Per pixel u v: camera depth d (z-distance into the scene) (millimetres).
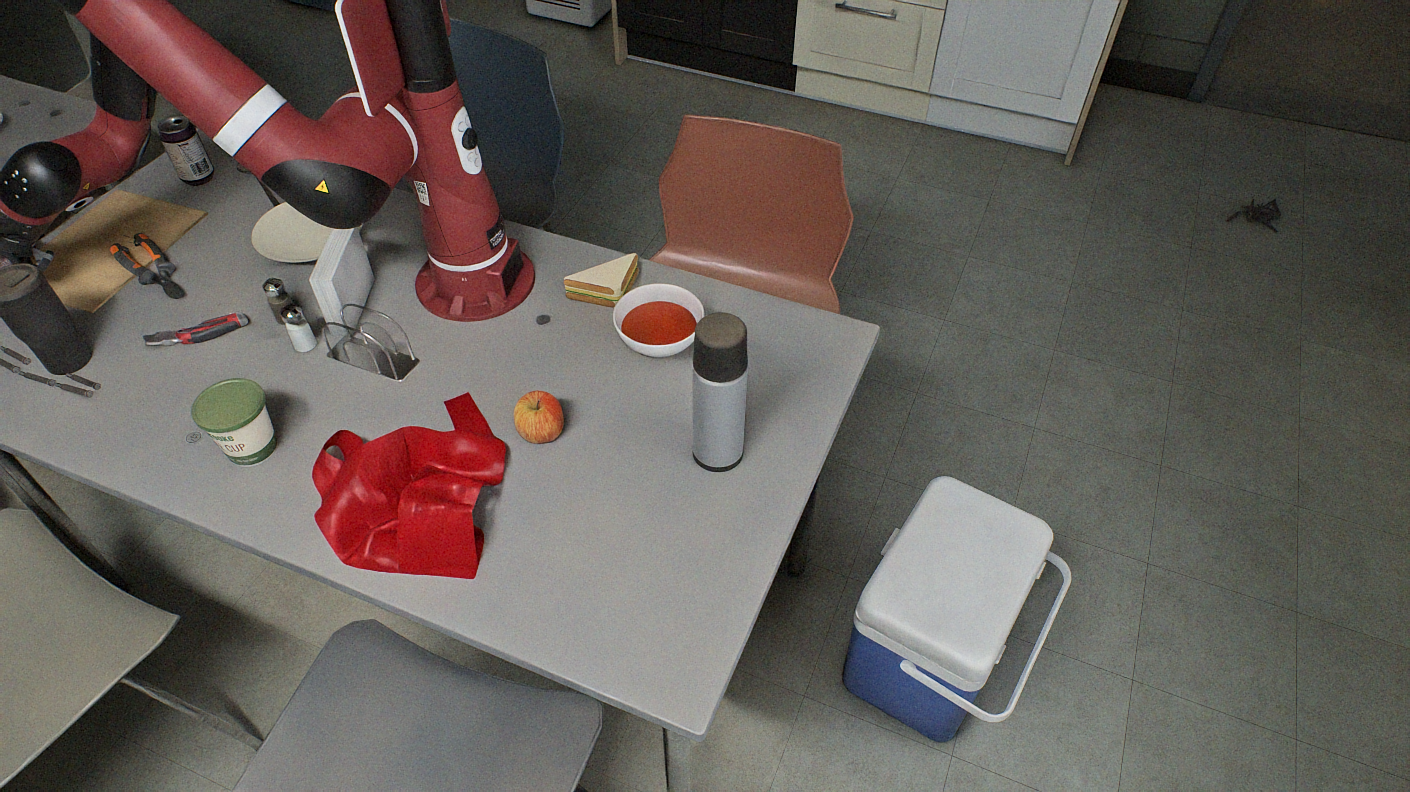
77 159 1446
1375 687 1955
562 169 3168
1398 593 2099
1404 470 2324
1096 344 2614
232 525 1344
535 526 1341
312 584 2115
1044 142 3222
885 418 2436
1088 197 3058
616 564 1300
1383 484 2296
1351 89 3477
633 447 1437
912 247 2894
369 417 1478
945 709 1763
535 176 2295
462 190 1493
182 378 1533
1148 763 1850
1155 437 2393
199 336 1573
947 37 3038
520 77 2180
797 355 1566
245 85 1239
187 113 1240
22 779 1836
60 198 1435
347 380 1530
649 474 1403
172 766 1850
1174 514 2237
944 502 1845
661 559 1305
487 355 1567
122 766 1851
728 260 2101
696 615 1248
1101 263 2841
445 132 1418
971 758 1855
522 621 1242
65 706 1442
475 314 1617
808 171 1916
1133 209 3015
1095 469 2326
